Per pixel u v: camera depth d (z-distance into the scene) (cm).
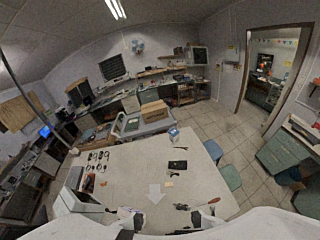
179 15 114.8
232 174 54.3
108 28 107.7
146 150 66.7
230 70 146.8
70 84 167.1
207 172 43.0
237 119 163.4
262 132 107.9
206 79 239.9
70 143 197.6
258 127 124.2
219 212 21.5
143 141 75.1
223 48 132.6
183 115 216.9
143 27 143.8
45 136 110.1
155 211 29.1
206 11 87.5
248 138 115.8
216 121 176.1
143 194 38.3
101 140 76.4
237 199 52.5
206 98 269.7
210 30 132.2
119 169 54.0
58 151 144.9
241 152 101.8
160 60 214.2
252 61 228.9
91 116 190.4
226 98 196.6
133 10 76.9
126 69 207.7
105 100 216.4
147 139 76.3
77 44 100.4
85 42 113.5
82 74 168.6
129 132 82.0
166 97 286.4
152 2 65.1
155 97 212.9
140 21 123.4
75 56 128.9
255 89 176.9
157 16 114.1
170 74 246.6
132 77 209.9
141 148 69.0
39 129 96.2
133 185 43.5
